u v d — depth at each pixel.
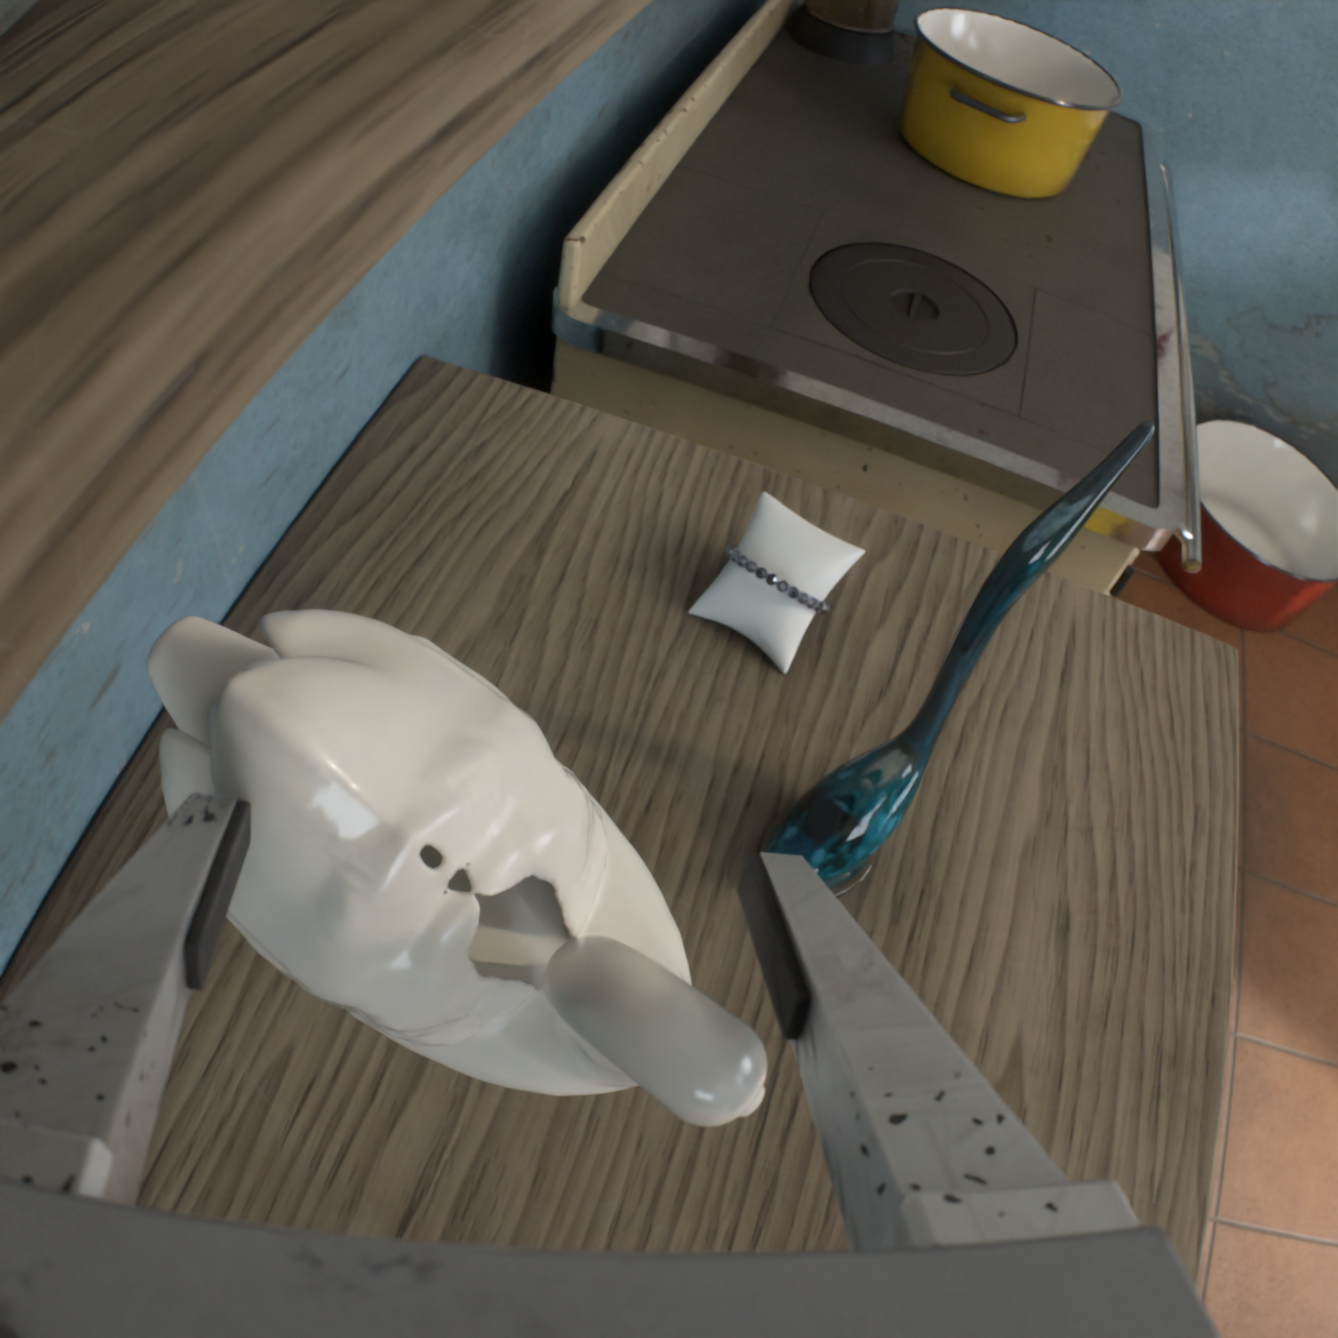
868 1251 0.076
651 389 0.941
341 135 0.107
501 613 0.676
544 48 0.147
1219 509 2.260
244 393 0.108
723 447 0.967
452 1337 0.062
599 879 0.196
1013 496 0.894
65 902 0.524
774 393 0.891
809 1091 0.128
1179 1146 0.548
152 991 0.106
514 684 0.649
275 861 0.153
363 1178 0.479
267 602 0.652
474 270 0.845
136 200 0.096
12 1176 0.076
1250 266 1.921
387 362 0.750
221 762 0.147
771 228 1.030
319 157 0.104
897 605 0.734
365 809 0.149
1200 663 0.756
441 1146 0.495
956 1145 0.108
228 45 0.118
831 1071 0.123
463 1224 0.476
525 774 0.173
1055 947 0.609
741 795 0.632
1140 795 0.680
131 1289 0.058
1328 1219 1.395
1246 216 1.846
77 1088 0.090
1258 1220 1.387
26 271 0.088
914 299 1.002
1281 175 1.752
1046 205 1.174
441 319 0.819
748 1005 0.562
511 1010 0.187
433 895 0.159
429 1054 0.195
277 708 0.144
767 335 0.927
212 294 0.094
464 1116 0.505
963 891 0.620
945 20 1.169
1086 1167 0.536
